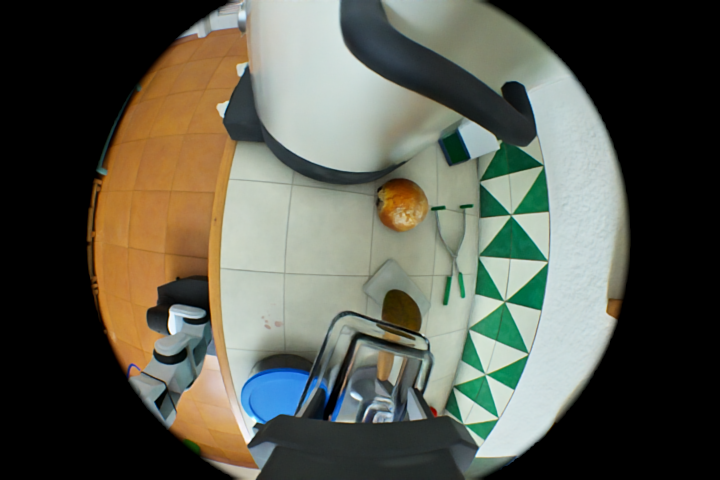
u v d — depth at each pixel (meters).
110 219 0.658
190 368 0.438
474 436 0.304
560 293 0.247
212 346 0.829
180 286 0.783
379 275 0.361
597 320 0.149
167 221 0.880
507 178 0.383
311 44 0.078
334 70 0.096
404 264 0.391
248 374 0.288
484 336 0.404
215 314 0.273
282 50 0.088
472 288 0.461
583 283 0.199
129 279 0.741
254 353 0.295
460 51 0.061
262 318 0.303
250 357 0.292
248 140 0.276
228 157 0.281
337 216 0.347
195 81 0.859
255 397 0.230
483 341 0.403
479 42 0.051
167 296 0.744
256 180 0.301
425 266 0.408
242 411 0.274
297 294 0.324
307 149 0.219
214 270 0.276
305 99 0.132
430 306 0.401
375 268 0.370
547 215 0.286
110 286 0.640
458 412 0.397
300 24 0.063
